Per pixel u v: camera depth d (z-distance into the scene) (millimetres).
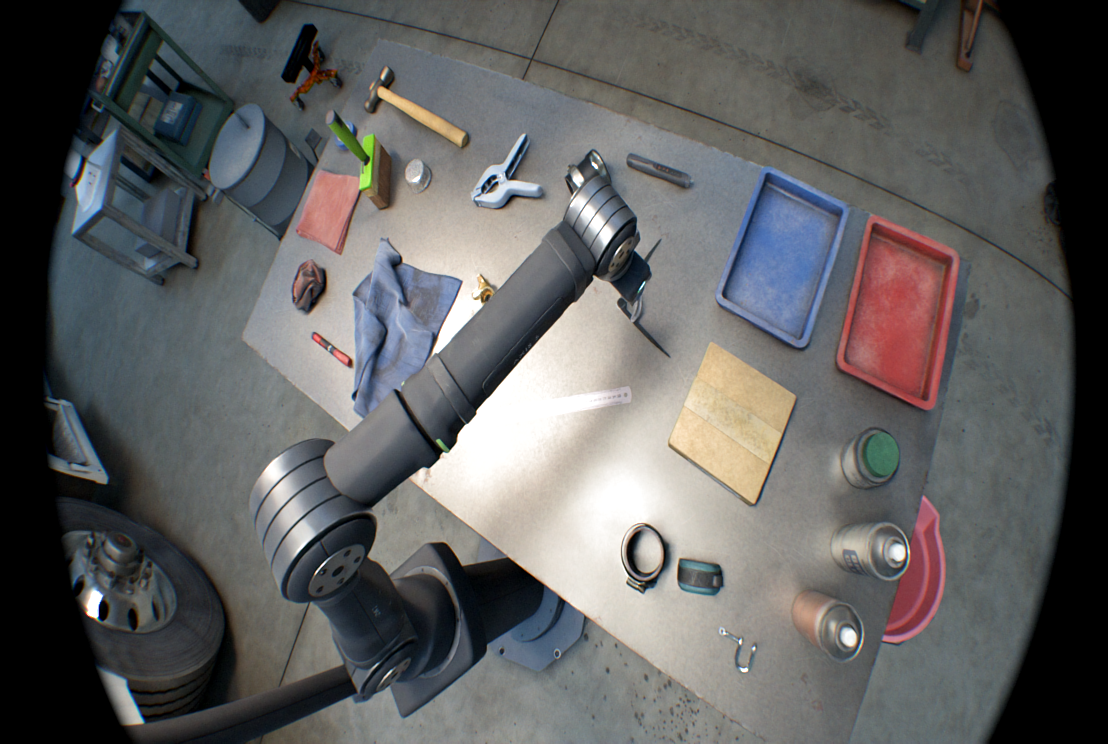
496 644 1666
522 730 1625
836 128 1793
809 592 732
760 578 788
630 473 881
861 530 657
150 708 1379
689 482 851
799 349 850
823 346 840
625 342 936
